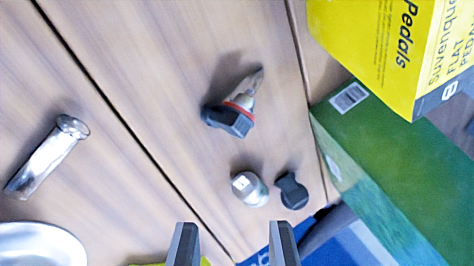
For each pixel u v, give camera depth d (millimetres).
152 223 436
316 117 430
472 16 245
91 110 307
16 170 306
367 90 427
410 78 270
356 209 525
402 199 363
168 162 387
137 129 342
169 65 317
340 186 525
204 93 353
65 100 290
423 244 355
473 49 273
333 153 451
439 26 234
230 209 493
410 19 241
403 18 246
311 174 534
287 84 398
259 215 537
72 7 249
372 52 293
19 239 345
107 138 332
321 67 406
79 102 297
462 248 326
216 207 476
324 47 351
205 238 509
